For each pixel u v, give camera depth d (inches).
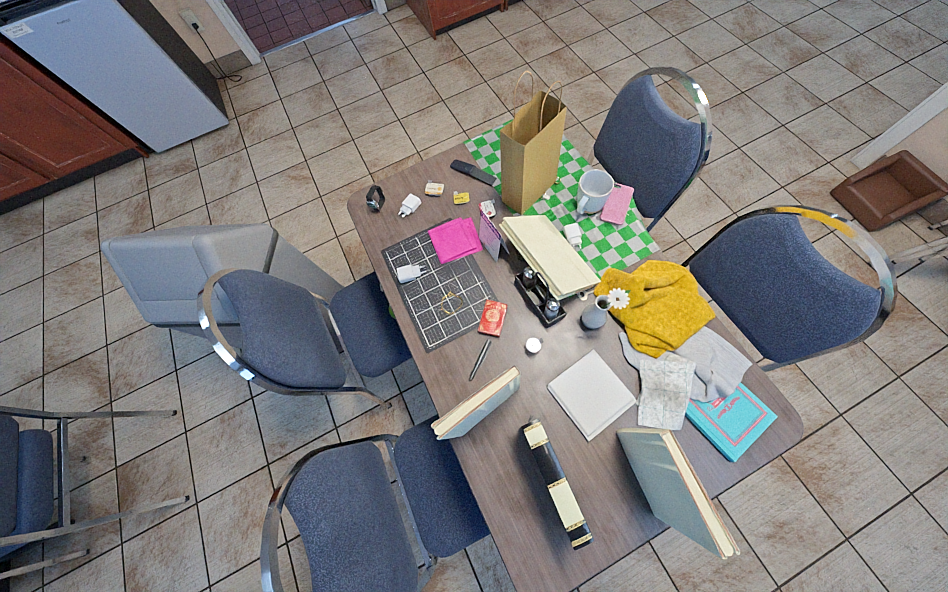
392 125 88.34
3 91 68.05
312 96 94.64
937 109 59.89
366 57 99.13
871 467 53.54
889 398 56.91
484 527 38.73
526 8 102.14
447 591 51.65
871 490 52.45
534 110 34.40
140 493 59.89
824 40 88.38
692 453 30.16
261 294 37.81
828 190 72.16
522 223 35.81
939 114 60.25
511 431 31.90
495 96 89.50
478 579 51.97
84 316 73.94
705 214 72.16
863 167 72.82
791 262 33.87
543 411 32.34
